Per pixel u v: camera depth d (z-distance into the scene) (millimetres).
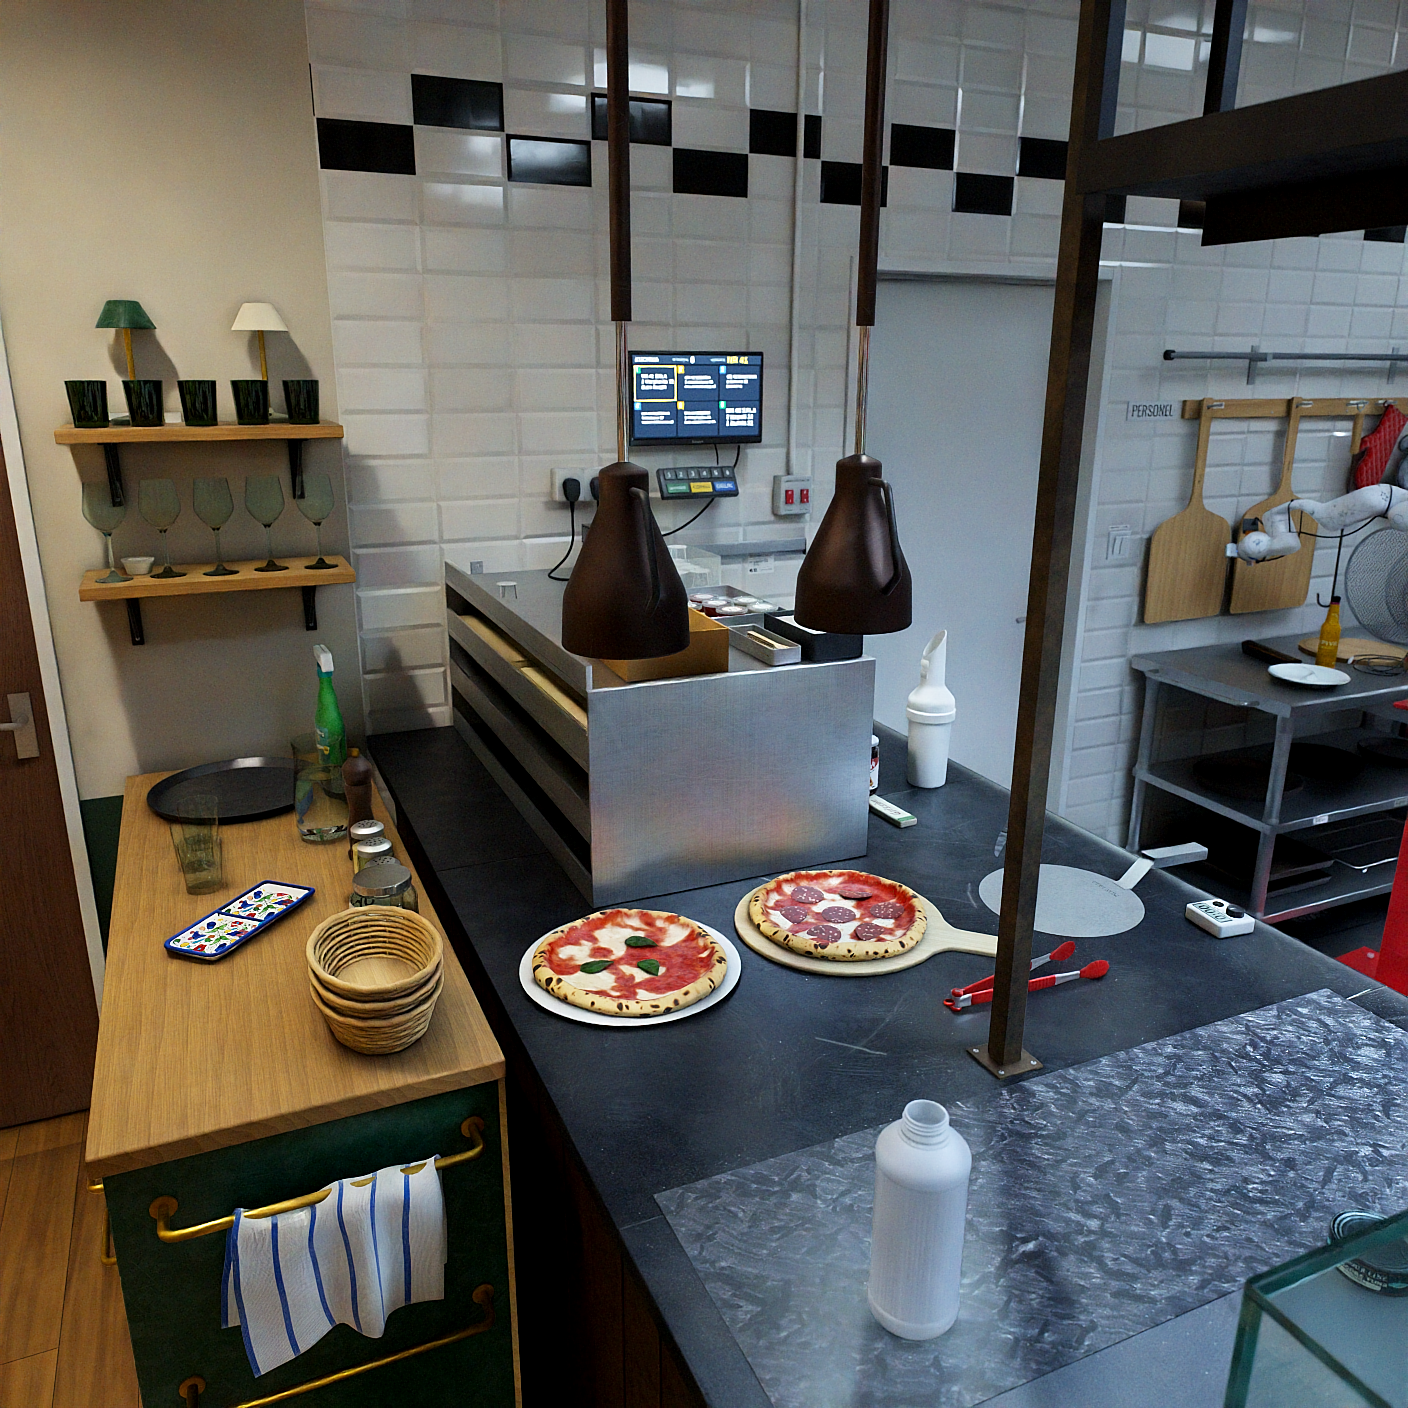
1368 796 3541
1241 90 3295
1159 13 3114
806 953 1714
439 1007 1633
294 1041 1550
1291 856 3676
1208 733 3960
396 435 2585
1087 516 3467
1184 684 3429
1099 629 3622
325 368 2487
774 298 2873
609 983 1639
